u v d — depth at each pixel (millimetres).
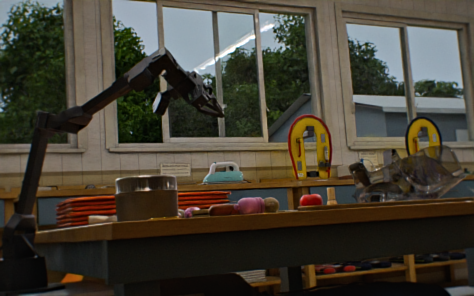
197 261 1251
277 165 5223
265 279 4437
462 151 6105
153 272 1210
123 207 1427
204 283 2396
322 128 5092
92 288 1572
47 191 3813
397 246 1461
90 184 4445
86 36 4695
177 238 1240
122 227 1157
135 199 1415
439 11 6237
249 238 1306
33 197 1640
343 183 4722
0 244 4175
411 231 1484
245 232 1304
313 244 1368
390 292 1643
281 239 1337
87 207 2118
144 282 1226
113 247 1185
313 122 5063
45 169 4435
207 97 1614
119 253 1188
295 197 4709
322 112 5527
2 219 3696
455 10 6331
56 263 1802
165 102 1618
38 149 1624
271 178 5182
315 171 5001
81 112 1594
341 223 1407
